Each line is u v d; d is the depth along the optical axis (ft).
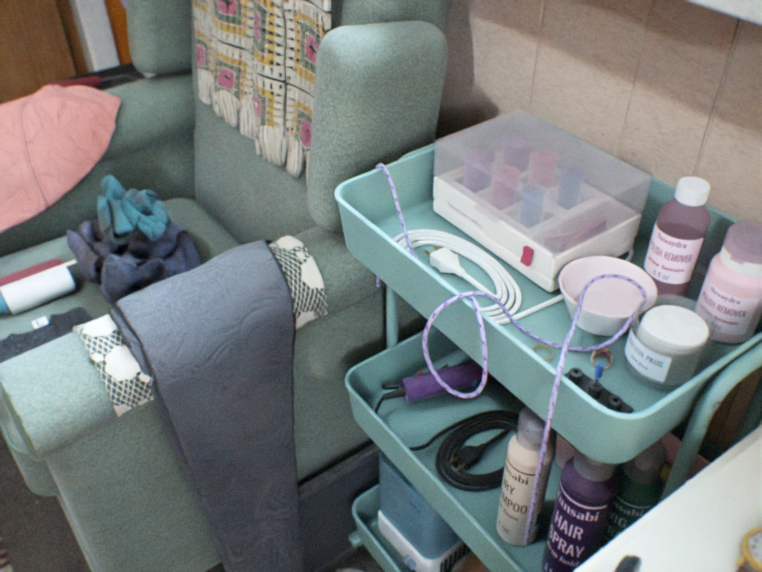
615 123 2.952
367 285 3.440
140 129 4.570
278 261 3.194
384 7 3.073
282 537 3.832
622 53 2.802
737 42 2.429
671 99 2.706
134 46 4.469
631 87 2.827
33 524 4.662
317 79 2.973
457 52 3.561
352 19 3.173
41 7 5.990
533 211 2.698
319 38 3.335
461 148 3.086
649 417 1.967
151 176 4.856
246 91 4.036
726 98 2.532
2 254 4.537
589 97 3.009
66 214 4.646
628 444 2.031
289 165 3.850
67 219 4.667
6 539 4.586
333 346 3.553
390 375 3.608
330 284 3.312
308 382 3.581
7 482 4.902
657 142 2.825
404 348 3.579
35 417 2.764
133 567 3.517
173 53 4.539
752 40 2.387
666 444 3.215
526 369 2.171
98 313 3.992
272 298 3.130
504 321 2.535
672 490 2.309
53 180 4.309
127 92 4.554
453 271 2.729
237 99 4.162
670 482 2.301
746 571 1.733
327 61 2.878
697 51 2.553
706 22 2.489
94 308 4.023
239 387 3.196
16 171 4.202
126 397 2.923
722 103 2.551
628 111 2.883
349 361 3.686
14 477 4.931
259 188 4.271
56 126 4.274
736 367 2.074
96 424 2.920
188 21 4.493
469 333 2.359
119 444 3.064
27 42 6.060
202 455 3.263
